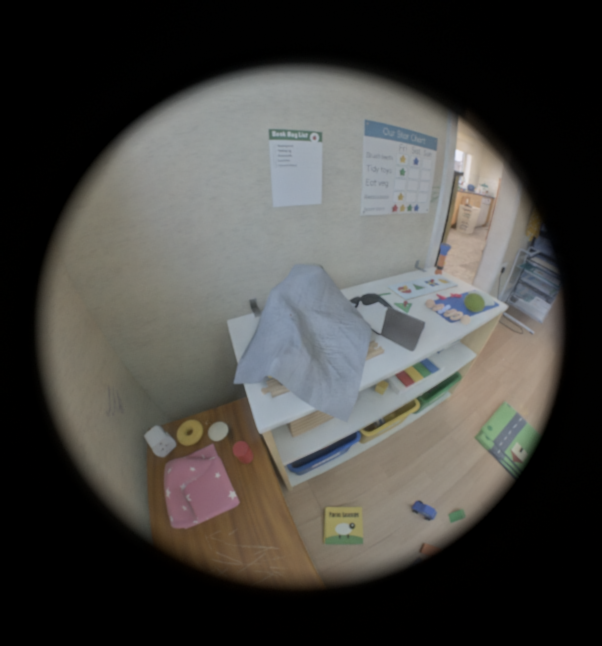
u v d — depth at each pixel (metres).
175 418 0.838
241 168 0.459
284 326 0.457
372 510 0.675
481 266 1.417
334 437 0.598
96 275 0.440
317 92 0.399
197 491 0.430
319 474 0.808
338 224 0.652
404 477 0.760
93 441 0.344
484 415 0.918
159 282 0.530
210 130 0.379
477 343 0.794
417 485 0.724
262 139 0.435
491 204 4.476
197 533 0.353
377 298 0.669
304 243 0.645
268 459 0.504
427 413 0.984
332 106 0.433
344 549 0.571
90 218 0.366
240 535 0.358
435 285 0.754
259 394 0.433
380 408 0.662
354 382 0.442
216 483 0.449
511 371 1.109
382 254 0.797
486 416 0.911
